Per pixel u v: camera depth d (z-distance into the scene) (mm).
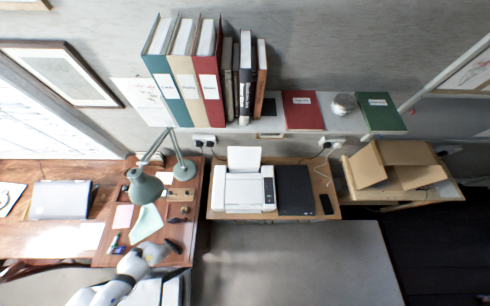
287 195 1217
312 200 1205
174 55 433
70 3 491
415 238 1805
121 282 649
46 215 1128
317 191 1282
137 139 1168
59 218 1129
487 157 1435
